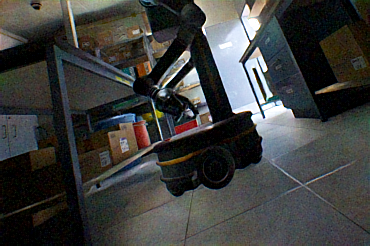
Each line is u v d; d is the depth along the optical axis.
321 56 1.612
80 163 0.931
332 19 1.709
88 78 1.467
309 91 1.495
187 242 0.599
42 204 0.762
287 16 1.688
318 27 1.680
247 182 0.875
